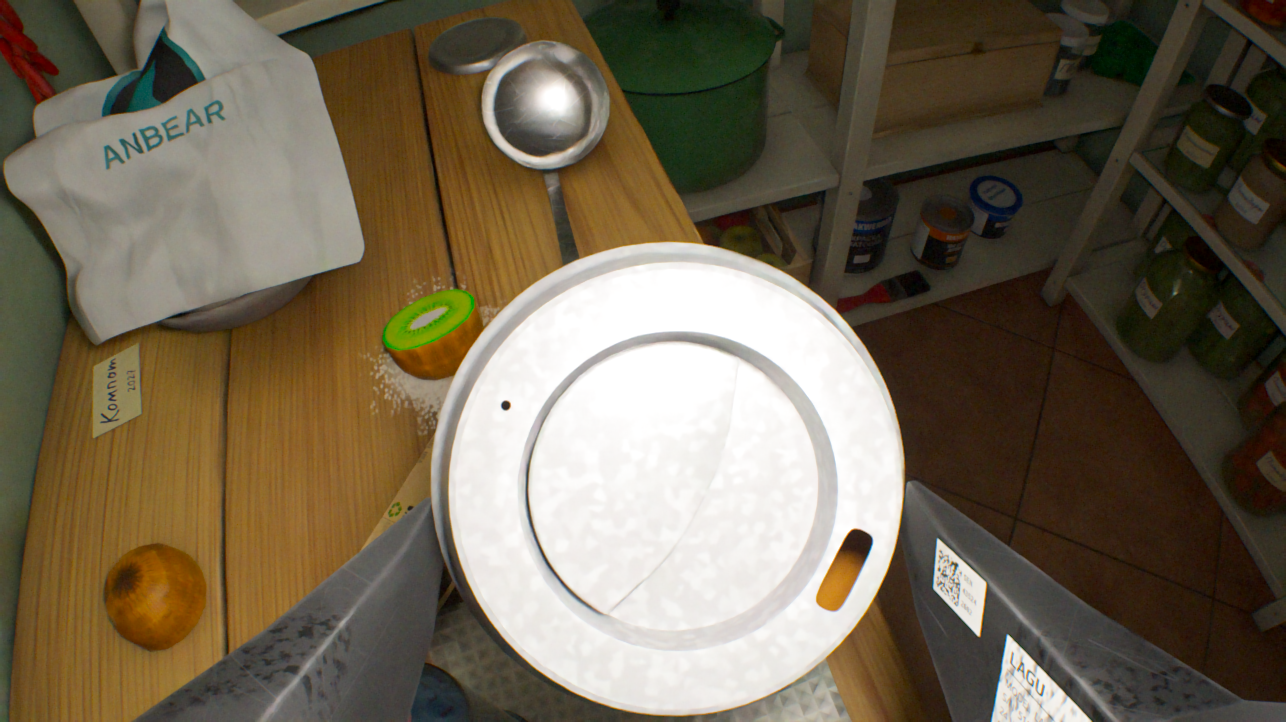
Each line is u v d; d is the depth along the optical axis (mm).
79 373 427
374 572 95
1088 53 1104
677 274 96
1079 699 66
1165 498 1168
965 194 1503
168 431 393
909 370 1376
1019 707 77
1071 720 66
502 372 95
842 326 113
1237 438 1112
